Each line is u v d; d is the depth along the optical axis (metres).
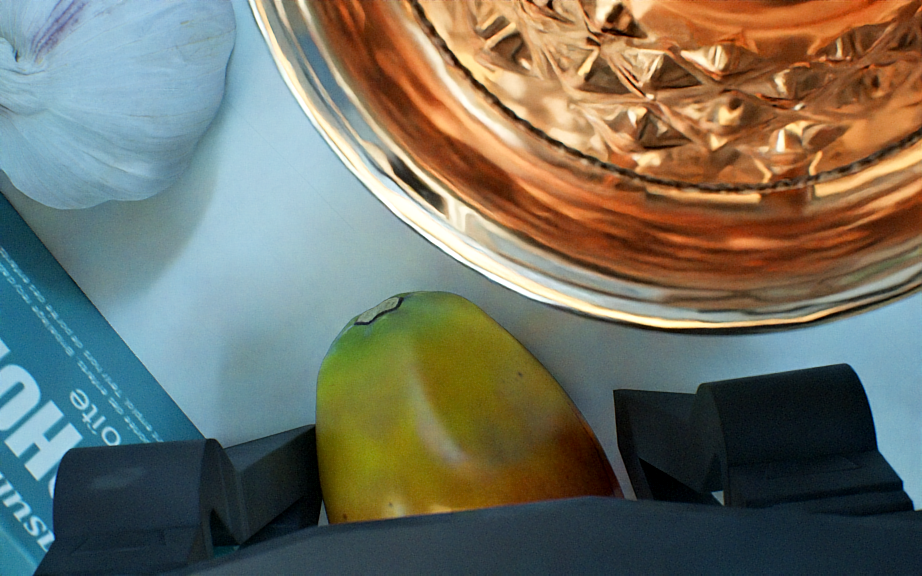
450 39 0.180
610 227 0.168
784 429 0.207
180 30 0.254
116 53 0.251
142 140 0.258
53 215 0.307
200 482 0.208
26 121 0.253
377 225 0.291
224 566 0.167
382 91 0.167
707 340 0.283
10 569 0.262
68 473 0.210
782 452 0.206
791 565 0.168
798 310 0.158
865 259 0.157
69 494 0.208
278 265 0.298
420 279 0.292
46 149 0.257
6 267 0.296
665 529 0.167
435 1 0.181
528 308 0.289
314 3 0.164
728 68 0.214
